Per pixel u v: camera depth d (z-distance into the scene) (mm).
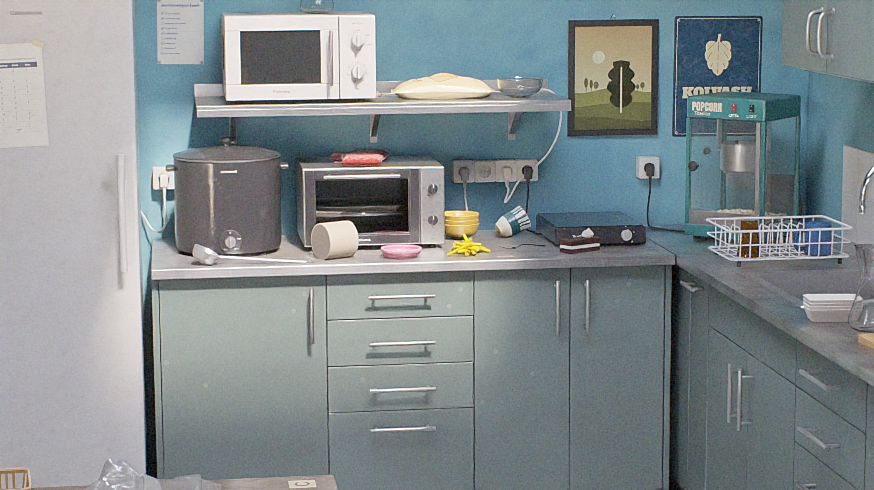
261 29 5845
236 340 5767
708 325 5697
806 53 5539
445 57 6310
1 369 5621
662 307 5939
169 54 6182
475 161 6338
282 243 6146
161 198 6250
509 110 5979
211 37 6194
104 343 5652
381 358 5838
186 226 5877
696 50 6420
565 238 5946
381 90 6291
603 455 5985
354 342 5819
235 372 5781
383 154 6116
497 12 6312
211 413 5790
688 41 6411
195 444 5798
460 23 6300
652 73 6398
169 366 5750
